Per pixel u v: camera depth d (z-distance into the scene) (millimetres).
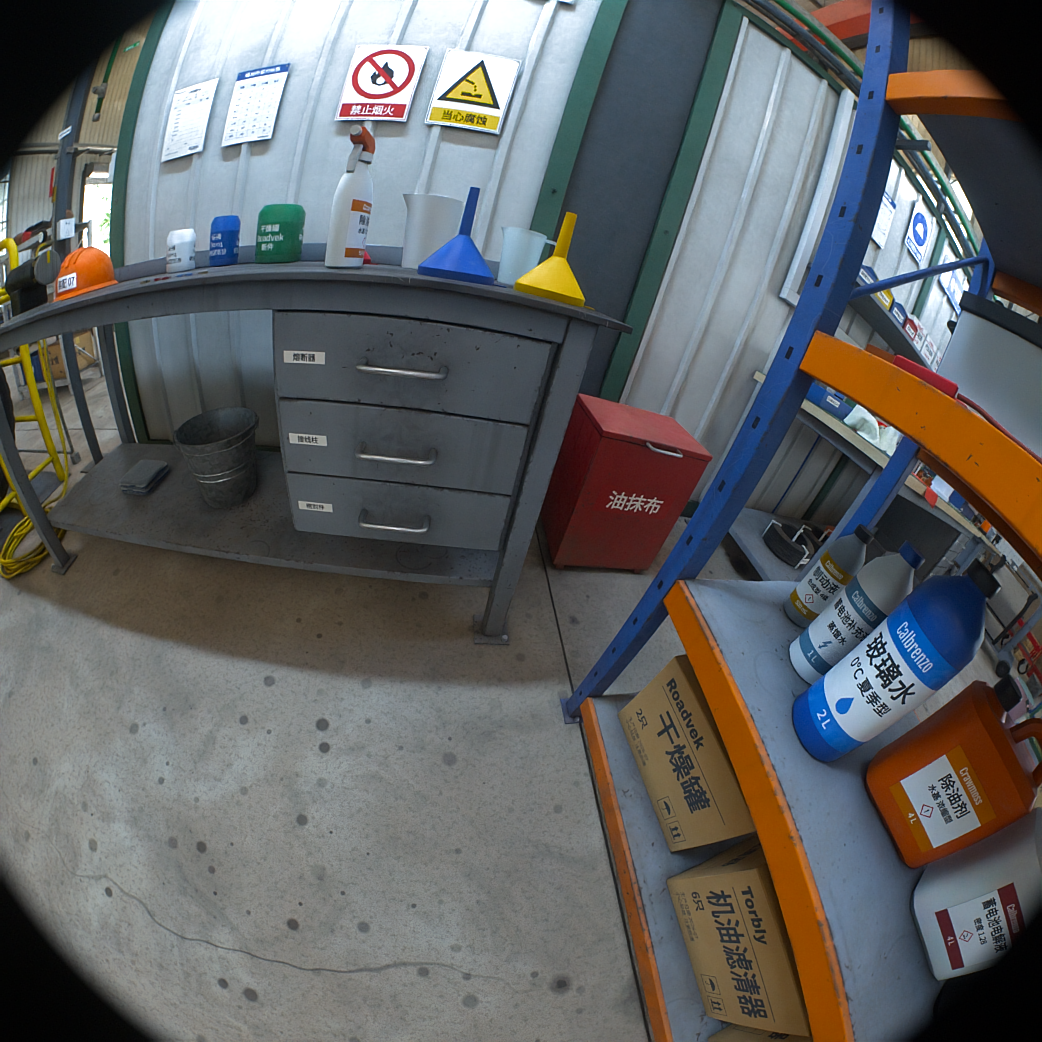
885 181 162
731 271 1074
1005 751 112
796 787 282
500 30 441
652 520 1204
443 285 414
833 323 289
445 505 698
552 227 937
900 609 257
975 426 137
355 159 330
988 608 1776
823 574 461
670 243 990
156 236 596
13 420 472
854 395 257
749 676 406
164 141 355
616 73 572
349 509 668
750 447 405
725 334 1249
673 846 506
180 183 511
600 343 1243
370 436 580
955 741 176
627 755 678
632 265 1057
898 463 482
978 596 174
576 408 1185
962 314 215
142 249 598
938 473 399
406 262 705
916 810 188
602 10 375
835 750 290
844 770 298
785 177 788
